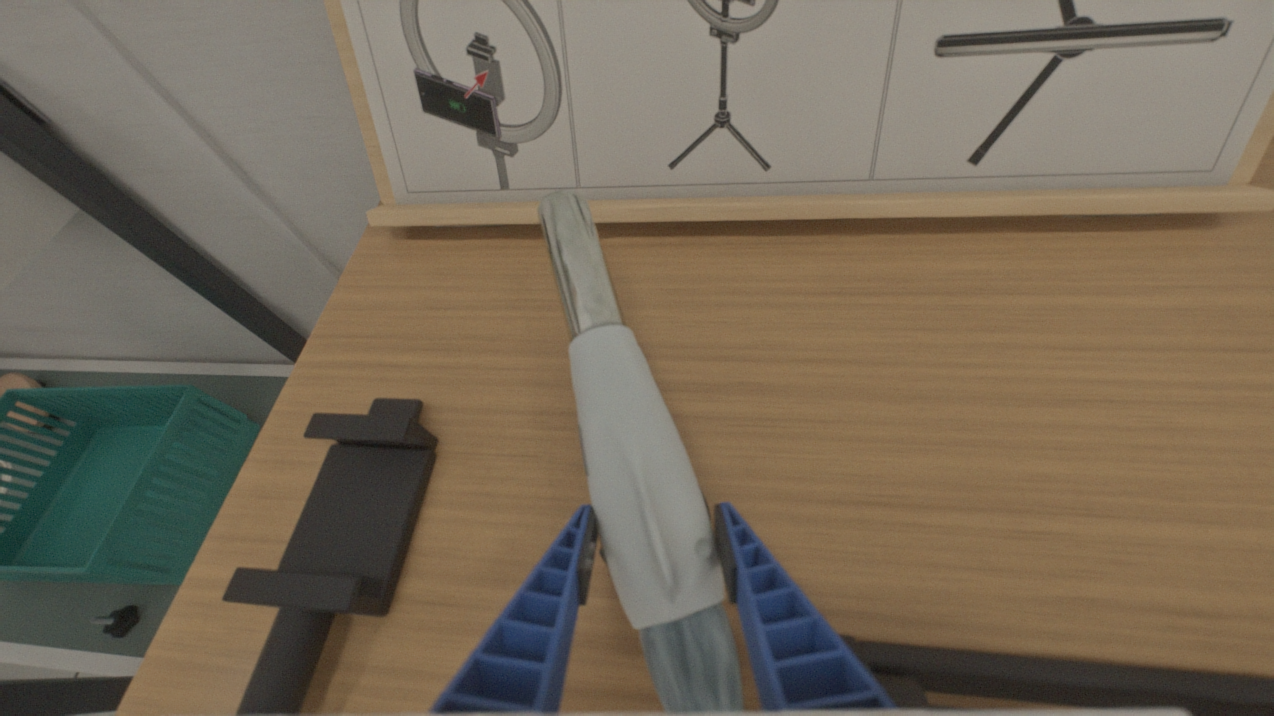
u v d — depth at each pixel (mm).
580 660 172
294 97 437
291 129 466
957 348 219
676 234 274
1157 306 220
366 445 216
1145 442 190
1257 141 223
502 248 282
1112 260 235
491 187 276
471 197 280
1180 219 244
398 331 258
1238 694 137
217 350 878
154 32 398
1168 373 204
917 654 148
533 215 265
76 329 854
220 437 806
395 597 189
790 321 236
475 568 191
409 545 199
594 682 168
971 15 215
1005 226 253
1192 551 170
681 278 257
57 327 854
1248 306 216
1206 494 179
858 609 171
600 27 234
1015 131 233
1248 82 214
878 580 175
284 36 392
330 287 682
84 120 477
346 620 186
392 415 202
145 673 184
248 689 159
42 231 496
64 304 784
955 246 249
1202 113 221
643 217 258
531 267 272
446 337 252
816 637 109
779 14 223
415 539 200
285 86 429
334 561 190
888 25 220
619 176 265
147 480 636
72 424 854
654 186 265
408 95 259
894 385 213
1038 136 232
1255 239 233
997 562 174
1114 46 213
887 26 220
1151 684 139
